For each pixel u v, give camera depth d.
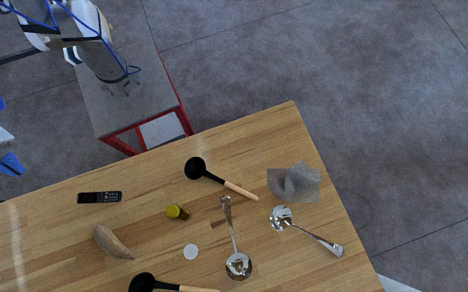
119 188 0.945
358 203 1.766
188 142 0.985
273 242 0.876
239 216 0.903
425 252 1.668
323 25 2.178
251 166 0.951
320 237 0.839
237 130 0.992
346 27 2.165
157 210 0.918
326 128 1.924
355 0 2.239
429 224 1.714
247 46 2.146
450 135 1.877
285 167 0.946
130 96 1.084
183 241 0.886
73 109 2.038
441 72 2.020
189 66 2.111
